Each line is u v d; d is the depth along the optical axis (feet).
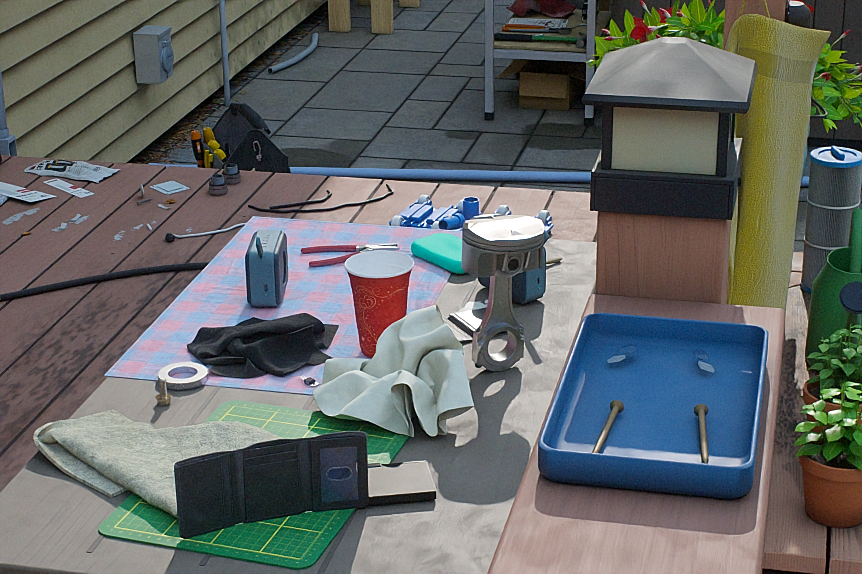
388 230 7.771
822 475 10.068
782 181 8.697
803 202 17.474
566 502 3.102
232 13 21.104
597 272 3.995
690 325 3.677
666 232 3.918
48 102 16.244
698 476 3.086
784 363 12.379
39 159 14.684
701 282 3.945
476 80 21.853
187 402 6.169
